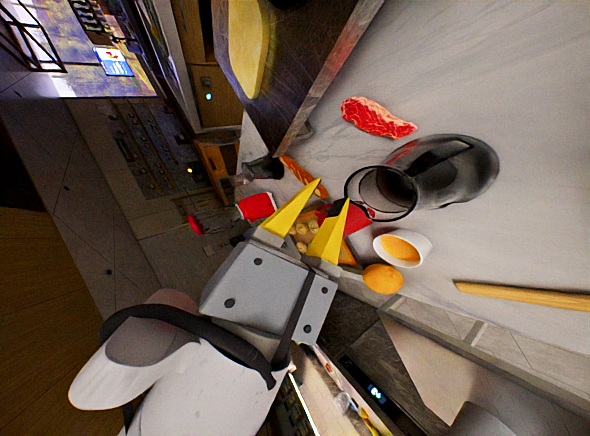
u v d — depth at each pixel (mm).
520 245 183
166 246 2867
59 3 3155
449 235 237
